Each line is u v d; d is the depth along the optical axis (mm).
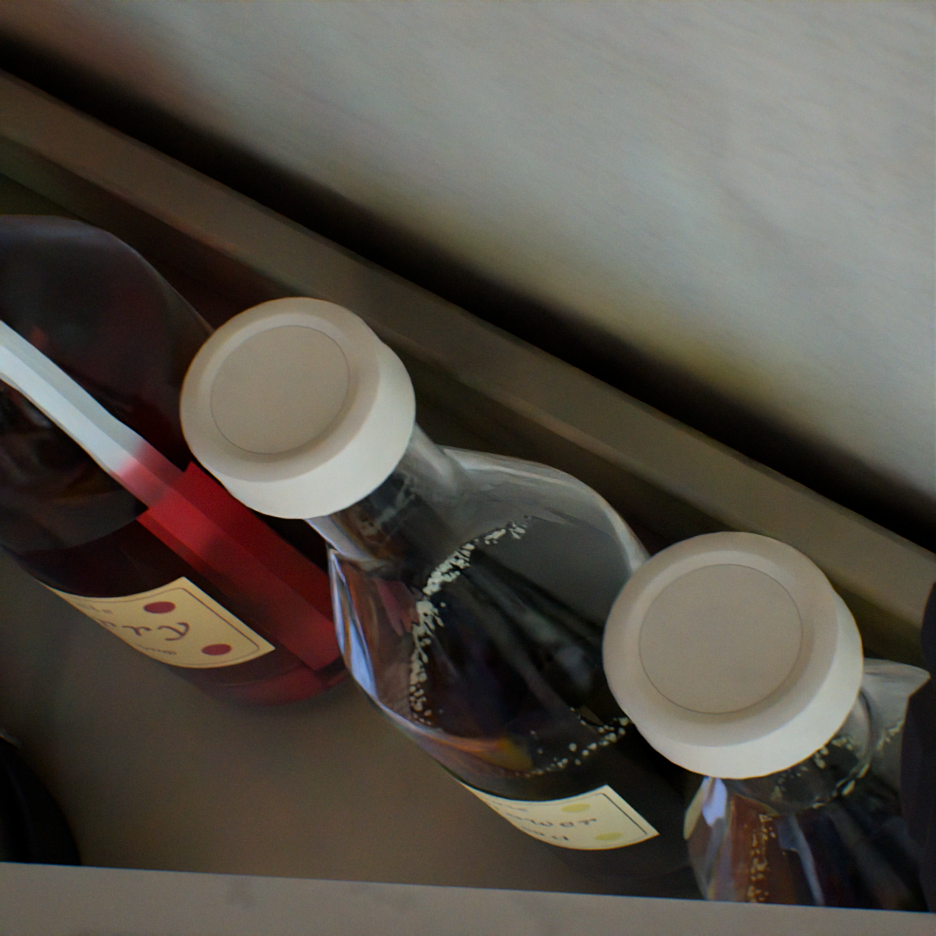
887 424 551
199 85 654
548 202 553
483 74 498
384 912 99
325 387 405
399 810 646
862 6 360
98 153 691
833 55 382
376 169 621
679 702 363
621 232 540
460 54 495
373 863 642
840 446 592
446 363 627
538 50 464
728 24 396
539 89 485
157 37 634
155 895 99
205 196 673
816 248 471
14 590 712
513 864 630
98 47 686
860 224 444
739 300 533
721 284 530
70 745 685
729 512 586
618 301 595
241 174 723
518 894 102
